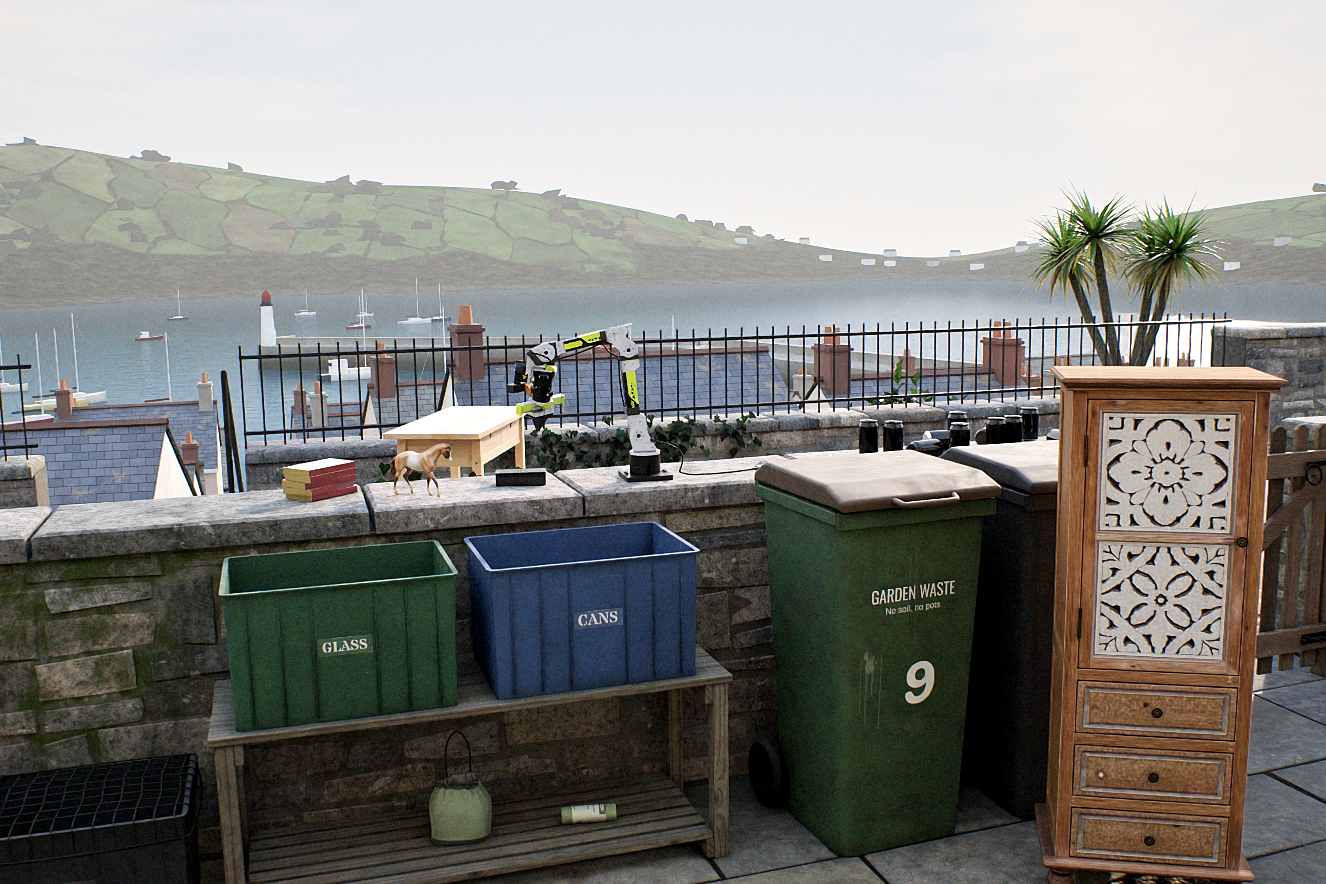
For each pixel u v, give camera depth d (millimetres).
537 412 3623
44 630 3057
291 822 3315
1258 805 3448
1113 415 2788
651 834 3205
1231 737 2820
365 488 3616
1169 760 2861
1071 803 2931
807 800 3358
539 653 3014
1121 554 2828
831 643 3120
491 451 5448
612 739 3601
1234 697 2805
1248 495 2735
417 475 3714
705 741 3695
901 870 3143
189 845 2876
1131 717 2868
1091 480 2812
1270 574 4361
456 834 3155
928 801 3275
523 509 3399
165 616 3151
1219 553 2776
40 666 3060
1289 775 3642
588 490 3478
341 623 2846
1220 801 2846
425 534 3337
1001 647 3410
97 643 3102
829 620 3116
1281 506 4327
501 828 3252
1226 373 2826
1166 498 2790
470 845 3156
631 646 3090
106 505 3377
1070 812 2935
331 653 2848
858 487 3054
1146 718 2860
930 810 3283
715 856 3226
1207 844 2868
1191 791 2859
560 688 3046
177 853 2777
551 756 3546
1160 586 2817
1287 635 4394
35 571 3030
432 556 3275
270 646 2801
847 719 3135
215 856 3260
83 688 3101
